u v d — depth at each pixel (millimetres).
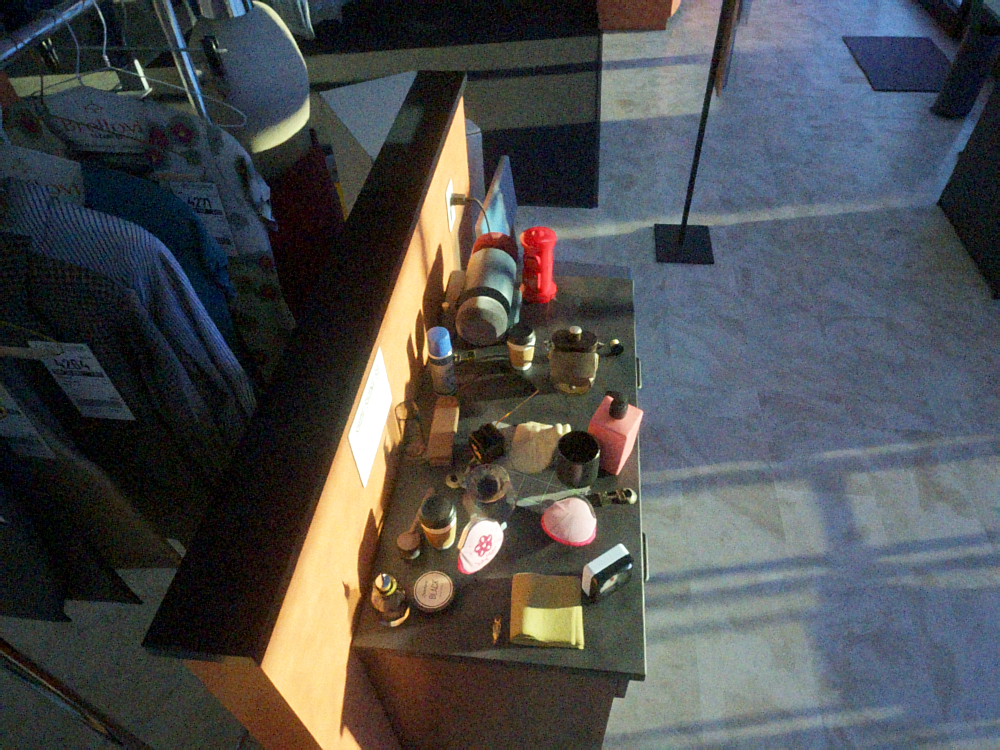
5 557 893
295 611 878
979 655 1873
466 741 1468
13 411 814
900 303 2897
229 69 1447
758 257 3144
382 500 1266
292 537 830
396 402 1326
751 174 3654
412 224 1308
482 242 1618
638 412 1284
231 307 1323
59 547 936
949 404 2500
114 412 948
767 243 3218
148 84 4655
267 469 903
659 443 2407
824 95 4292
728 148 3856
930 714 1772
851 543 2118
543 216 3423
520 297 1652
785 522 2174
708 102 2712
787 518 2184
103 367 890
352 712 1157
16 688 1874
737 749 1725
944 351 2691
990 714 1769
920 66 4539
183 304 966
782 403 2523
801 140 3899
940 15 5040
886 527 2154
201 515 1152
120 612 2018
